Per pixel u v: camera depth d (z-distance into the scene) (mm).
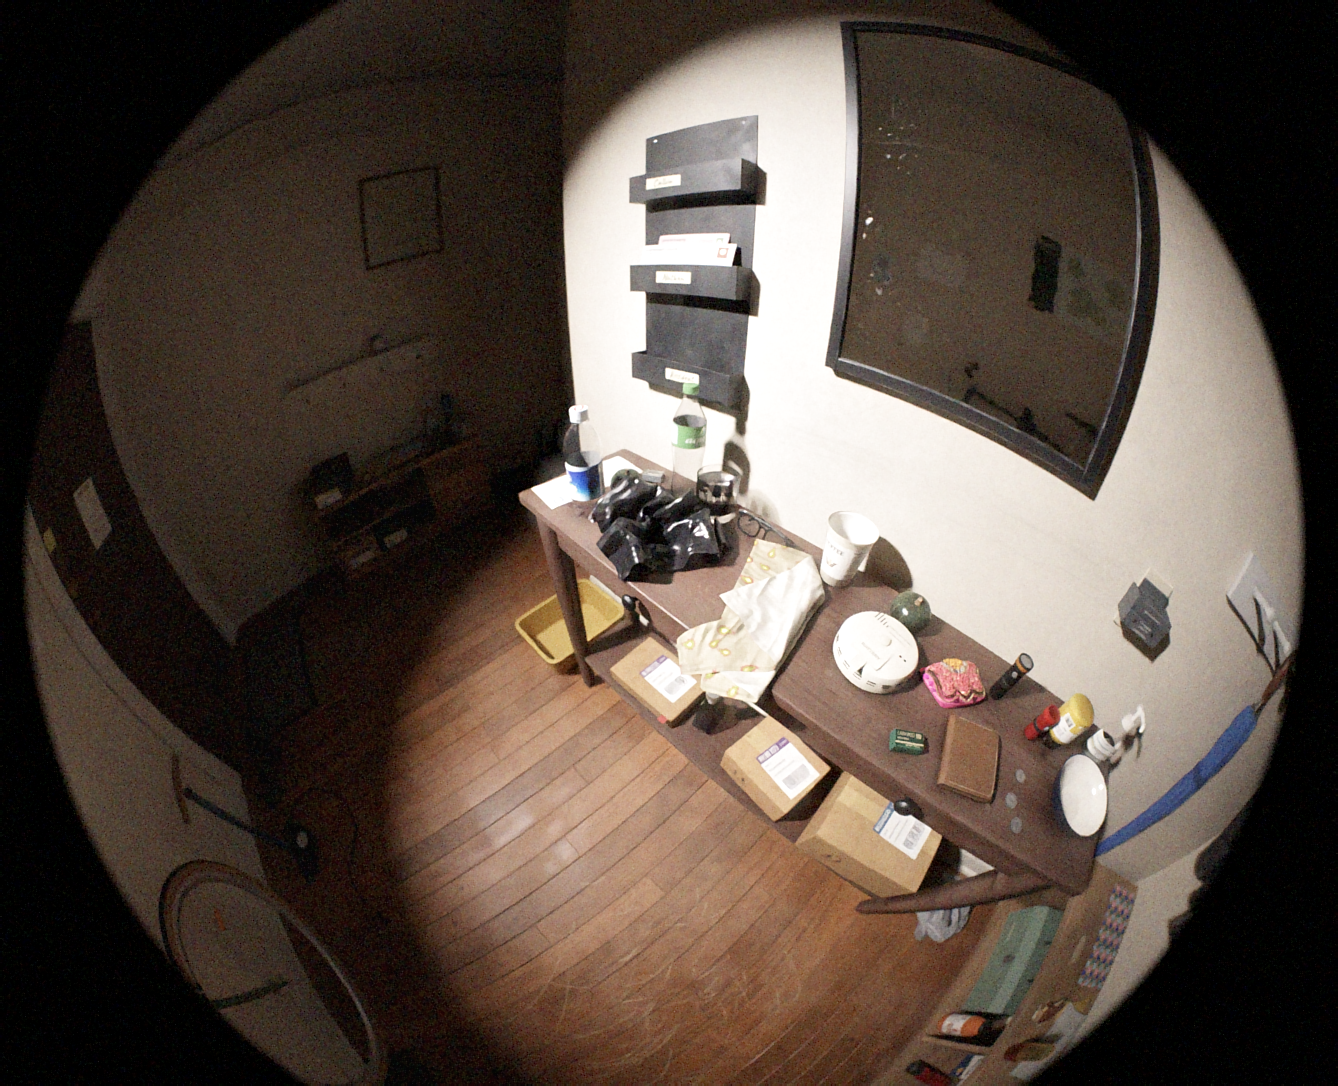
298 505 1537
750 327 633
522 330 2087
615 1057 394
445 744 1130
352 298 1263
